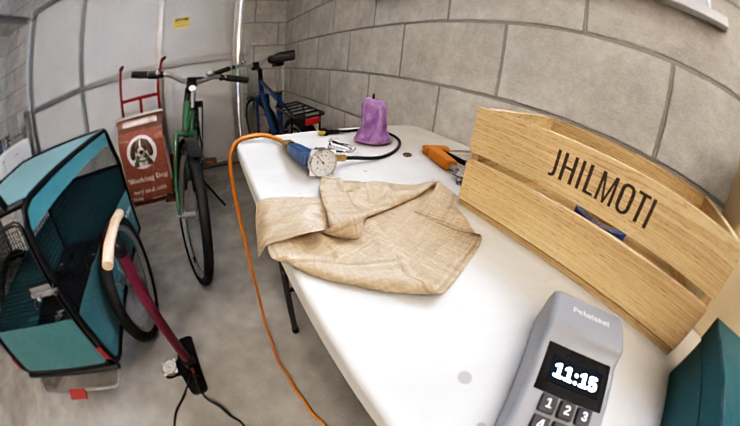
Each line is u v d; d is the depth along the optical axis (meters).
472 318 0.235
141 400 0.539
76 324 0.351
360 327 0.219
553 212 0.294
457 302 0.252
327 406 0.735
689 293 0.143
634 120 0.375
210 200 1.778
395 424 0.148
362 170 0.520
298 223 0.321
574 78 0.468
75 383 0.414
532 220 0.322
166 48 1.522
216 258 1.276
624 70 0.358
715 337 0.084
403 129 0.864
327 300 0.242
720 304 0.136
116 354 0.490
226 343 0.872
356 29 1.141
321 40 1.477
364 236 0.333
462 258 0.311
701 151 0.248
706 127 0.223
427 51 0.828
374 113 0.630
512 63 0.593
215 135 2.188
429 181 0.460
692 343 0.157
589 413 0.110
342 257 0.291
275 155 0.560
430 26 0.781
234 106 2.150
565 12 0.417
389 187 0.439
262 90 1.693
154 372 0.659
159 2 1.247
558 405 0.125
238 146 0.610
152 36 1.381
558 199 0.481
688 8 0.141
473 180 0.395
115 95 1.405
